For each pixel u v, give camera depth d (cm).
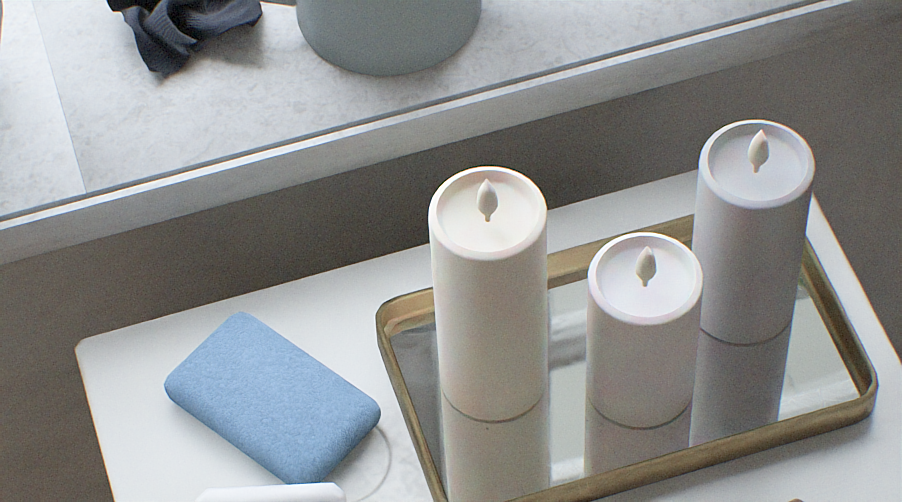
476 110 130.7
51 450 157.9
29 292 143.6
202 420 126.4
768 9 133.2
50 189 128.6
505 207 116.4
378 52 129.9
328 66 132.6
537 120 144.8
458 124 131.0
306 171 130.3
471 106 130.5
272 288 132.6
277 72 132.6
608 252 119.7
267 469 124.6
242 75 132.6
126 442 127.1
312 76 132.3
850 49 148.5
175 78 132.8
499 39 133.1
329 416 124.7
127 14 132.4
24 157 130.1
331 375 126.2
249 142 129.7
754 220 118.4
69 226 128.1
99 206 127.9
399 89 131.3
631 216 134.0
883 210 164.6
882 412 125.5
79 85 132.9
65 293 144.7
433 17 128.6
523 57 132.2
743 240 120.0
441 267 116.2
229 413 125.2
